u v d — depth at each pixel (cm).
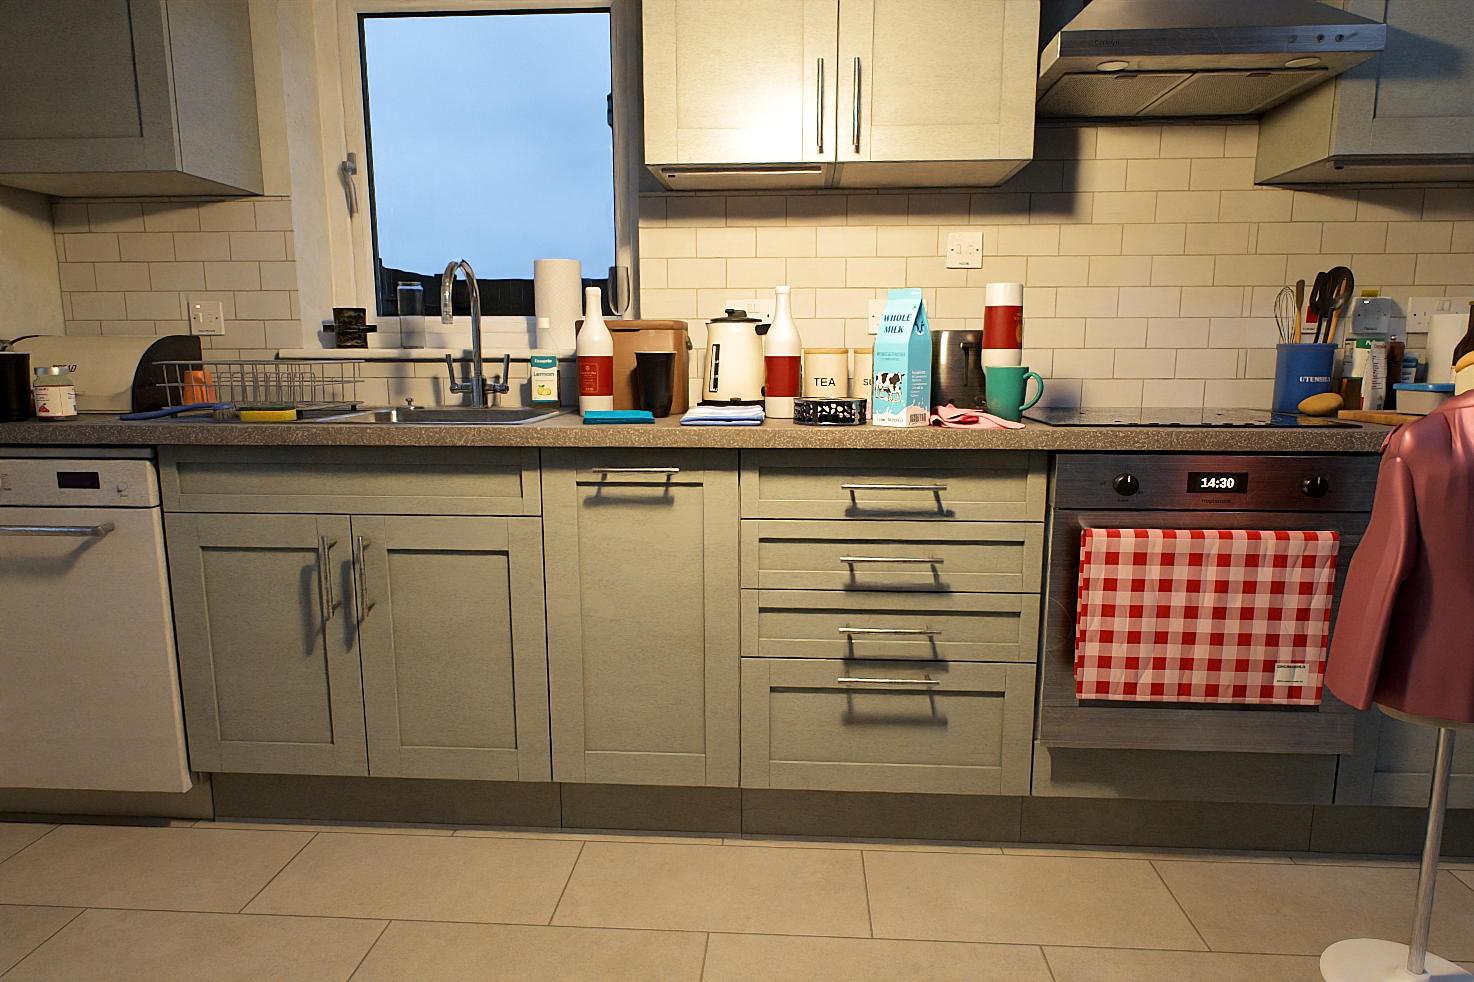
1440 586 133.8
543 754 194.4
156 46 199.1
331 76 248.1
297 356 239.6
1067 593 177.4
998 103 191.0
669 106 194.5
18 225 230.2
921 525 181.2
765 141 194.4
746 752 191.4
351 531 189.4
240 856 194.7
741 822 201.5
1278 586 168.2
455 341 257.9
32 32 201.1
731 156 195.4
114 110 202.7
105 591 193.2
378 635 192.3
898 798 197.9
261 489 189.4
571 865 191.2
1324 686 177.2
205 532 190.9
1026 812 196.6
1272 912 175.2
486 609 190.7
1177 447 171.7
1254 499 172.2
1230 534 167.4
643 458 182.5
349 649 193.2
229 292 240.5
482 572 189.4
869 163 196.0
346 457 186.3
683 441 177.4
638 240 250.1
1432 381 215.2
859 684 187.4
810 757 191.5
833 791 198.5
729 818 201.1
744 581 185.4
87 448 188.5
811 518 182.4
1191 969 159.1
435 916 174.1
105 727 198.5
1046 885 184.0
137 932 169.4
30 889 182.9
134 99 202.1
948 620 184.8
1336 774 184.7
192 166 208.2
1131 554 168.9
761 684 188.7
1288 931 169.5
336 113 249.6
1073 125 220.8
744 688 189.1
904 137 192.6
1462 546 131.4
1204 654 171.1
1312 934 168.6
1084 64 178.9
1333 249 221.7
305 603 193.0
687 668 190.0
